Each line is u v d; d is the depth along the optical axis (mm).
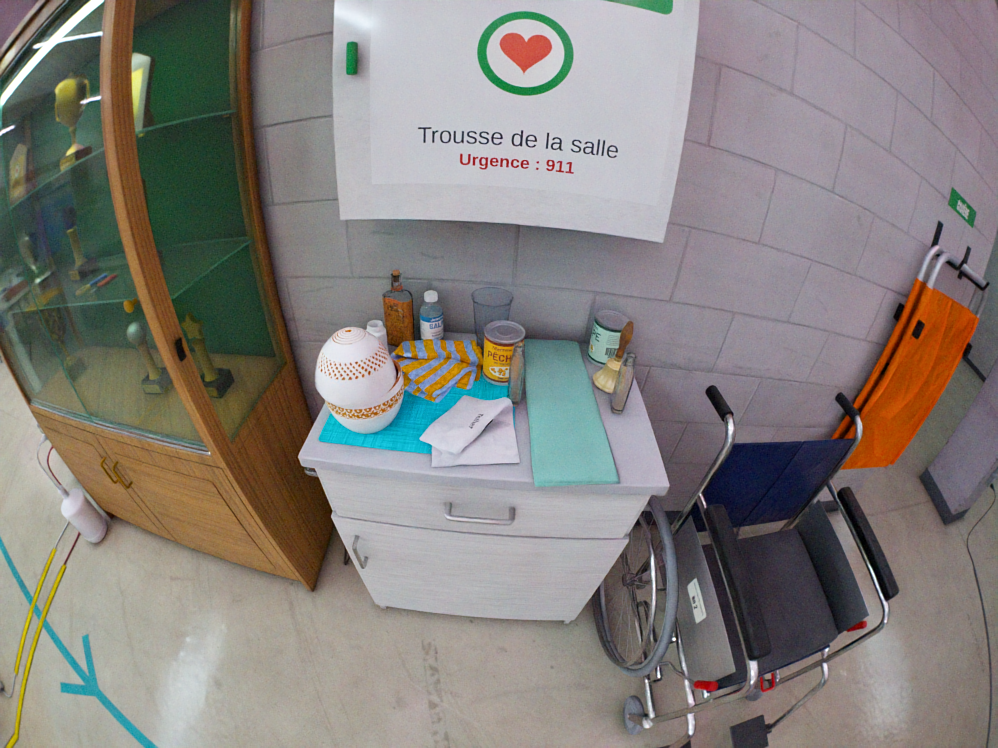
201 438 721
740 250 819
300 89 641
